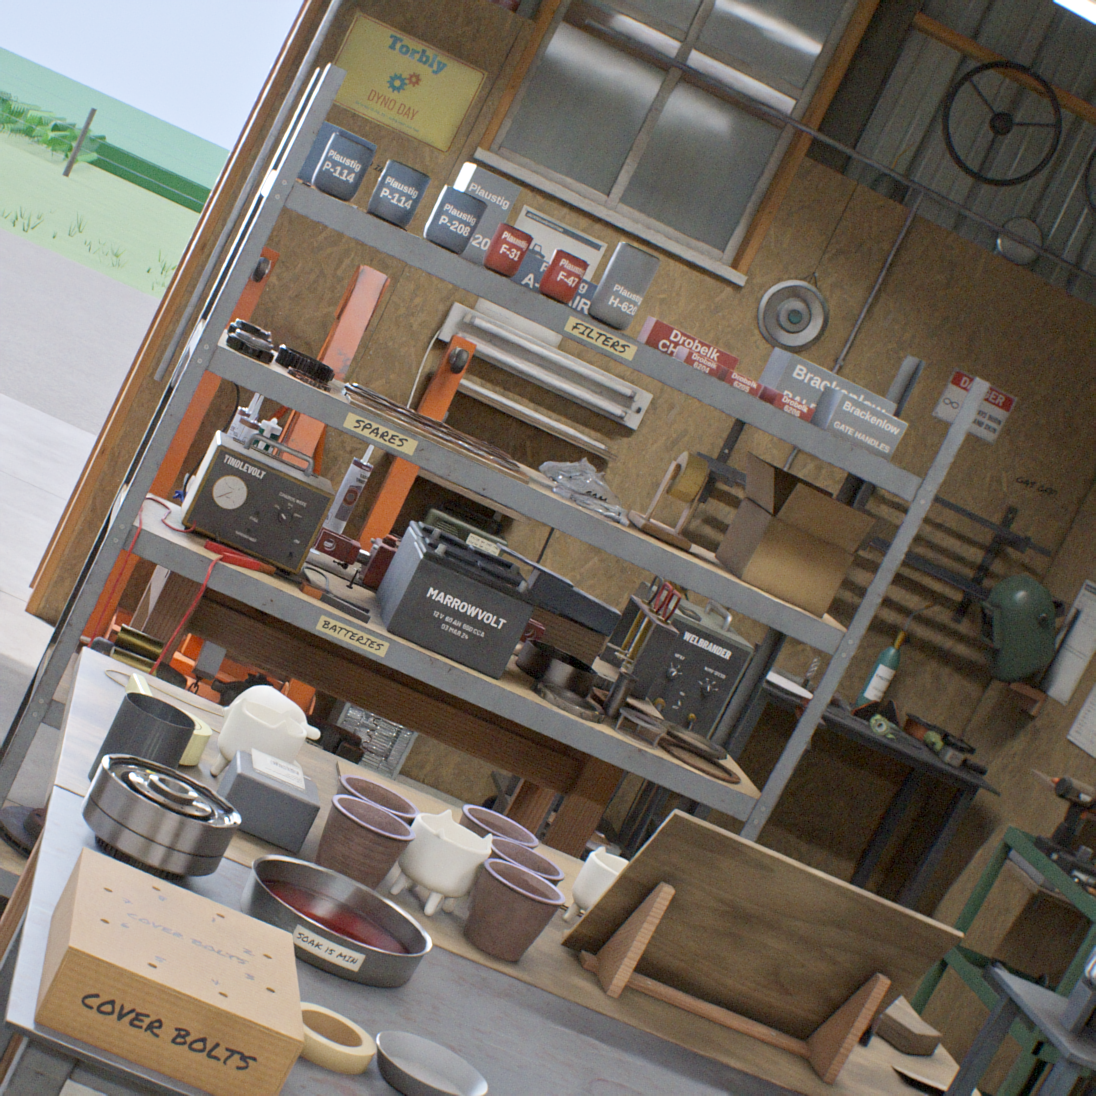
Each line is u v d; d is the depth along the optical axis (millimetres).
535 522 7333
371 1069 2319
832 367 7286
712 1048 2930
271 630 5045
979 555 7440
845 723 6879
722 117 7363
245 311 6724
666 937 3035
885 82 7262
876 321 7264
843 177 7164
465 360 6697
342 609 4574
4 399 11364
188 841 2564
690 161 7387
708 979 3077
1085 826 6467
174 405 4414
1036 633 6978
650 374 4457
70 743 2967
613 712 4801
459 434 4786
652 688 6581
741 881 2937
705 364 4537
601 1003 2908
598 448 7195
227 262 4783
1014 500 7409
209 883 2670
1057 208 7361
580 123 7343
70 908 2168
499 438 7272
